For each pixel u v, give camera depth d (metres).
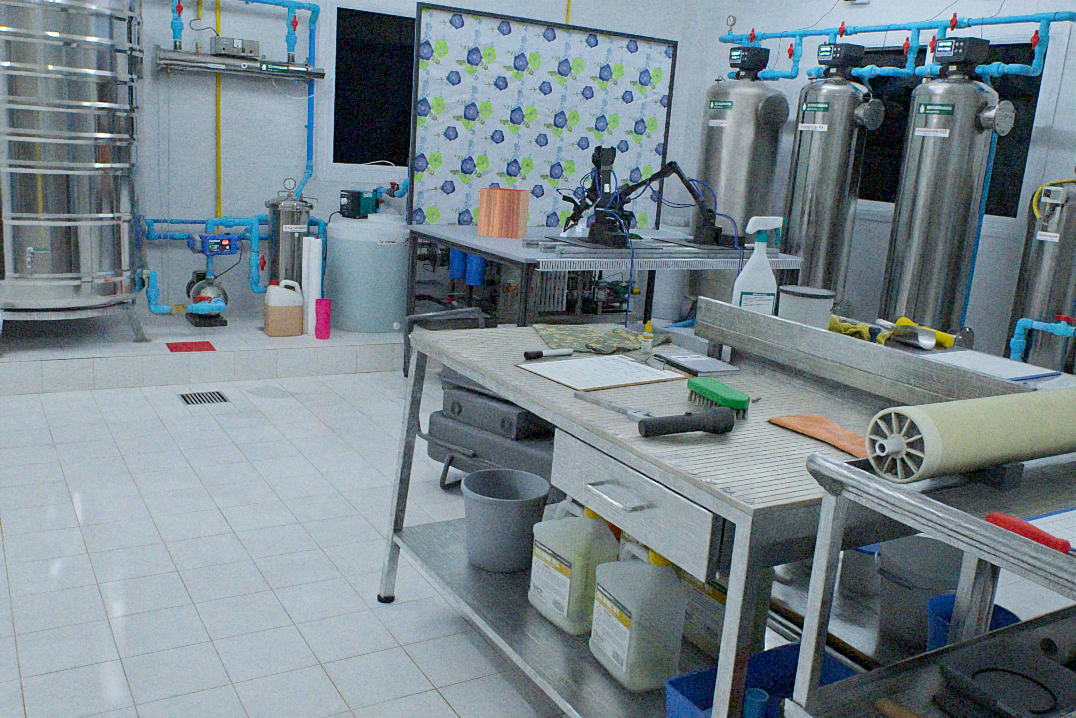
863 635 2.221
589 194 4.575
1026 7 4.804
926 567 2.312
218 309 4.844
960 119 4.442
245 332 5.037
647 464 1.552
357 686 2.216
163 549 2.828
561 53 5.059
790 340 2.128
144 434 3.805
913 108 4.602
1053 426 1.336
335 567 2.798
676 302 6.322
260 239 5.565
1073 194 4.149
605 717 1.790
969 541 1.098
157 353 4.467
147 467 3.460
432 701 2.181
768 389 2.037
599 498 1.672
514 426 3.228
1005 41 4.915
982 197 4.843
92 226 4.255
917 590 2.138
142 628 2.391
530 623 2.114
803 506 1.403
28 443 3.607
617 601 1.887
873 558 2.405
